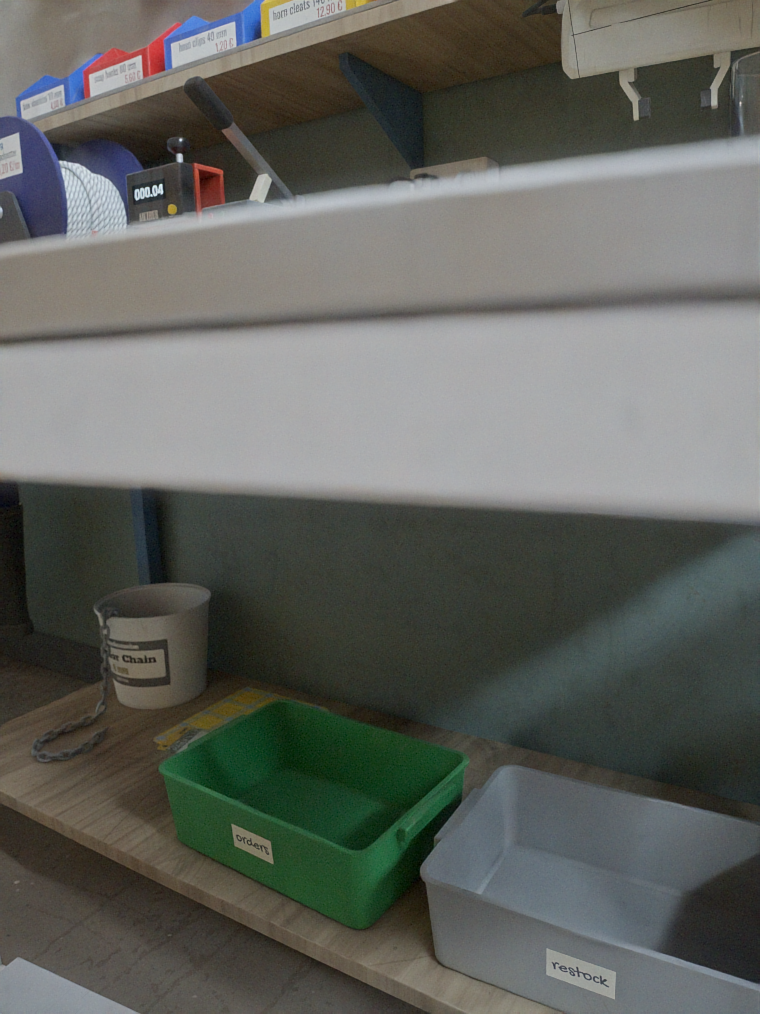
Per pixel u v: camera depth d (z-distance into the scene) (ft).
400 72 3.652
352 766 3.886
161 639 4.811
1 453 0.484
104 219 4.166
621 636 3.964
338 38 3.227
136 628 4.760
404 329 0.349
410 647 4.702
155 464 0.429
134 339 0.422
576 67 2.310
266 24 3.458
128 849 3.487
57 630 6.737
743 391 0.293
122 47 5.039
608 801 3.160
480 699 4.502
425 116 3.993
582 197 0.300
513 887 3.135
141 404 0.425
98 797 3.923
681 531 3.700
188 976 3.363
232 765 3.848
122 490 5.886
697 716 3.826
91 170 4.419
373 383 0.361
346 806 3.764
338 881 2.909
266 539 5.173
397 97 3.757
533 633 4.234
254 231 0.367
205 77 3.627
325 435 0.378
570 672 4.159
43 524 6.543
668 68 3.335
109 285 0.412
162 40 3.933
